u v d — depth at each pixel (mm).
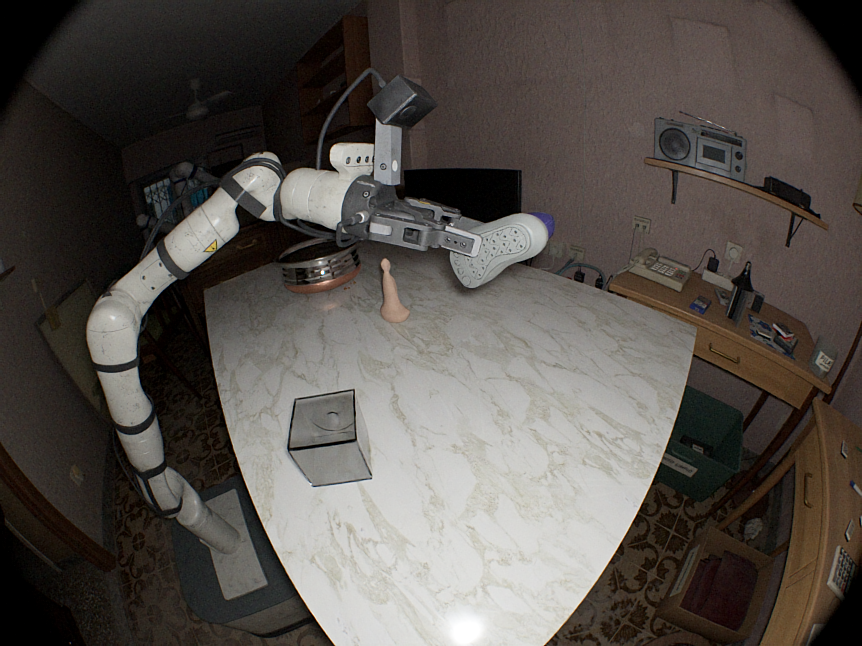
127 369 273
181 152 3087
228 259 1181
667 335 508
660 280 750
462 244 284
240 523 637
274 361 527
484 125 1305
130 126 1781
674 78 569
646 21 485
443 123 1479
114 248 2021
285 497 294
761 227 579
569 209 1205
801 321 524
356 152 284
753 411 735
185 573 458
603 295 667
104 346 233
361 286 791
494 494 295
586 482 289
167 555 669
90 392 951
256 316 696
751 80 323
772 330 501
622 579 641
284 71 2487
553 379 442
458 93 1303
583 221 1179
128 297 283
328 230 1484
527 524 260
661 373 420
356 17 1271
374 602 198
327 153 2595
